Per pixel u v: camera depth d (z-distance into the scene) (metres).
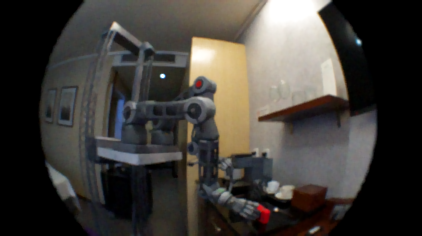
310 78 0.828
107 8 1.159
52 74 1.800
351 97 0.425
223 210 0.704
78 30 1.288
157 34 1.939
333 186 0.550
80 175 1.811
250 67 1.667
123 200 1.636
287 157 1.023
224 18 1.649
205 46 1.685
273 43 1.215
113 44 1.994
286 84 1.081
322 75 0.654
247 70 1.740
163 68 2.490
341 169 0.527
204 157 0.626
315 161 0.749
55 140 1.724
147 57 1.308
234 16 1.597
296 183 0.878
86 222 1.002
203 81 0.832
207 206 0.990
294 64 0.975
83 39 1.581
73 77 1.996
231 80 1.685
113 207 1.592
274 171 1.153
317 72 0.760
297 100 0.962
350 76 0.417
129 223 1.601
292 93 1.015
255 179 1.050
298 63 0.931
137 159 0.651
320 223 0.450
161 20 1.649
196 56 1.644
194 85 0.866
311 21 0.710
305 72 0.870
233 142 1.592
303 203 0.561
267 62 1.332
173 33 1.950
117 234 1.166
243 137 1.621
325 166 0.659
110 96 2.304
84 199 1.723
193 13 1.564
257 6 1.341
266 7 1.234
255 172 1.057
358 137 0.440
